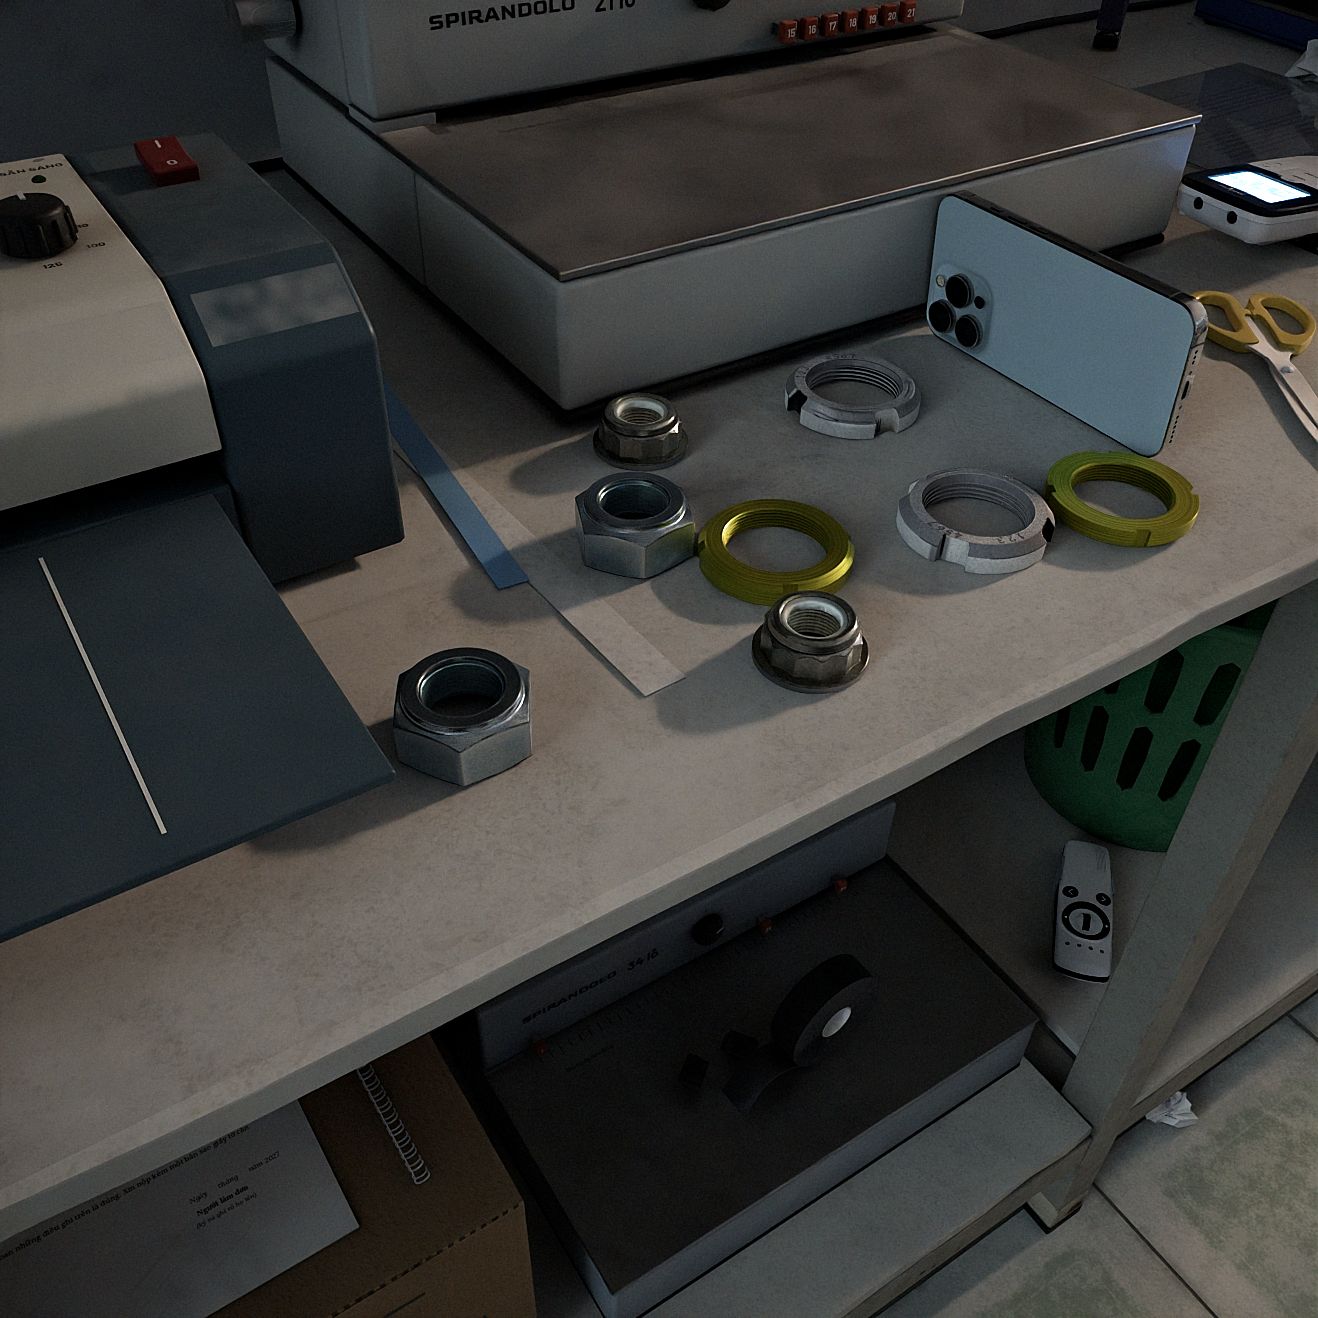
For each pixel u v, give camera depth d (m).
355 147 0.628
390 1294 0.670
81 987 0.328
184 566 0.382
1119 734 1.085
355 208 0.659
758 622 0.447
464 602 0.452
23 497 0.380
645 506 0.482
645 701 0.415
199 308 0.397
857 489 0.512
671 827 0.374
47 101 0.731
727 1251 0.867
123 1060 0.313
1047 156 0.600
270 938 0.341
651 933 0.921
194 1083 0.308
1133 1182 1.123
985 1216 0.928
